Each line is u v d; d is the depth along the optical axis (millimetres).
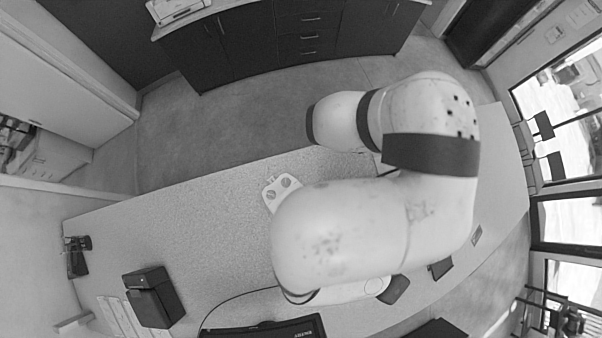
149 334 393
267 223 533
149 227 512
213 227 525
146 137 1569
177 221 523
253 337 333
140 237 501
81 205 668
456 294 1263
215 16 887
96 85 887
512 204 545
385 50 1660
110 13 614
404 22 1245
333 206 113
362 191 121
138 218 516
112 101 1157
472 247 510
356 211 110
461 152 96
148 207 527
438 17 1722
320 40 1400
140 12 788
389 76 1750
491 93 1839
